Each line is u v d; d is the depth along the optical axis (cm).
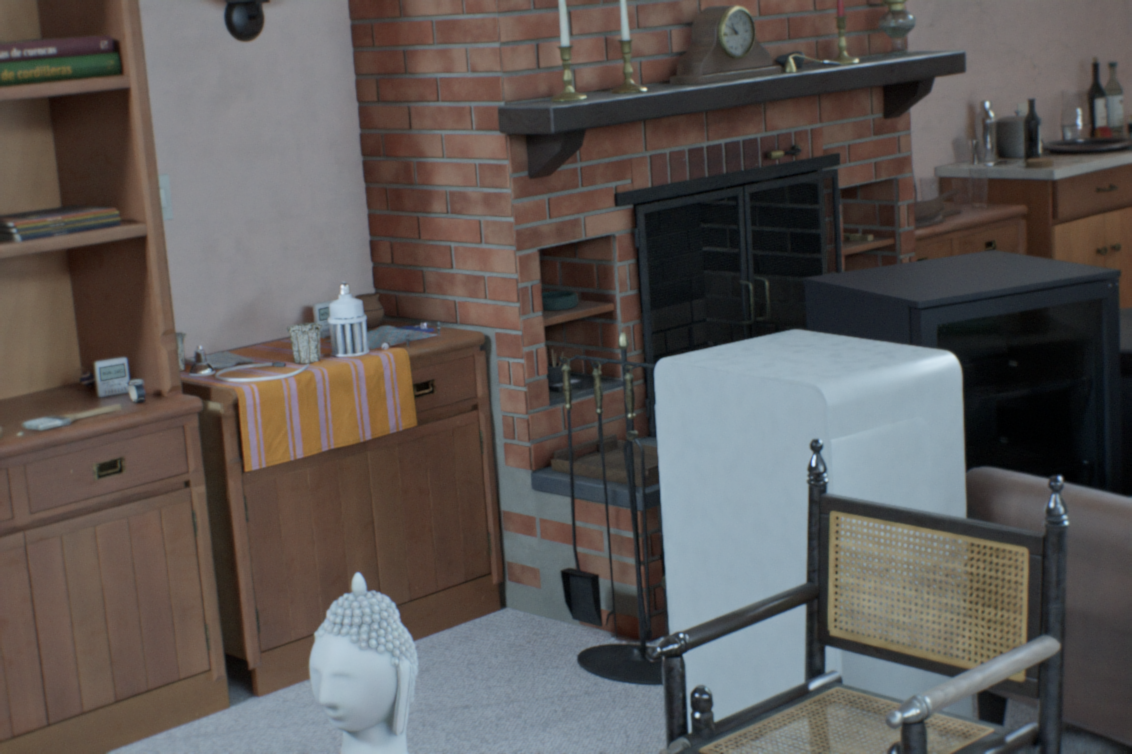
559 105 493.8
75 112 475.4
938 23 731.7
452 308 536.0
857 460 386.7
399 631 305.5
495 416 533.0
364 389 499.2
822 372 392.4
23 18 476.5
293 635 494.3
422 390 517.7
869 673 395.7
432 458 520.7
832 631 370.4
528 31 510.2
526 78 511.2
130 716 463.3
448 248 532.6
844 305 503.2
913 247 633.4
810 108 591.3
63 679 450.1
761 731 352.0
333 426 493.8
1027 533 337.9
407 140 536.7
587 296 551.5
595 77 528.3
